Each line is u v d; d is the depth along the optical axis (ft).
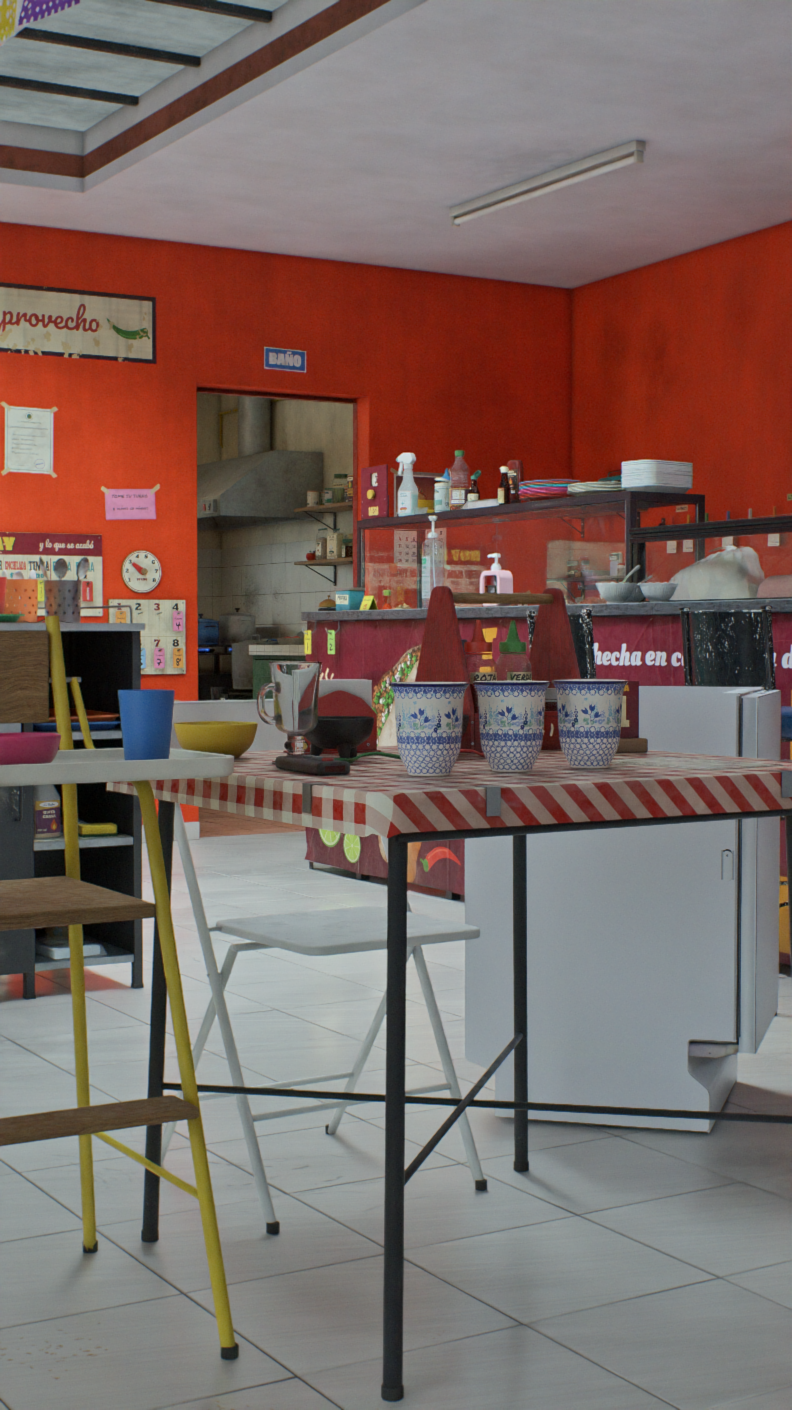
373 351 29.097
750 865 11.049
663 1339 7.915
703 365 27.791
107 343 26.798
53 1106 11.904
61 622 16.581
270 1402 7.265
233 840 27.685
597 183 23.823
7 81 21.813
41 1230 9.390
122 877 16.220
